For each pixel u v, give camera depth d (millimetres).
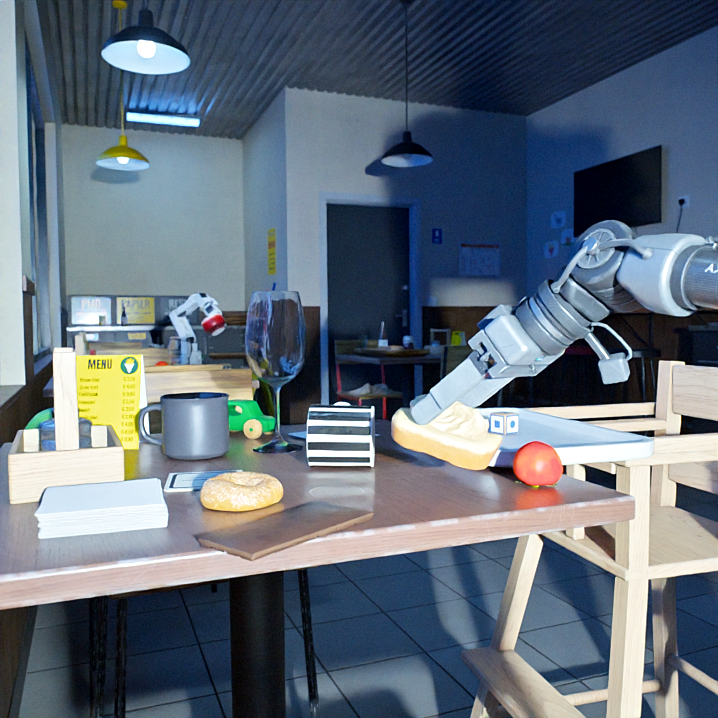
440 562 2731
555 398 6340
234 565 600
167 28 4623
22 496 753
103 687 1636
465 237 6440
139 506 660
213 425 992
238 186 7368
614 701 984
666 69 5027
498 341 685
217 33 4674
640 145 5286
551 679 1820
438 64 5298
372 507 726
